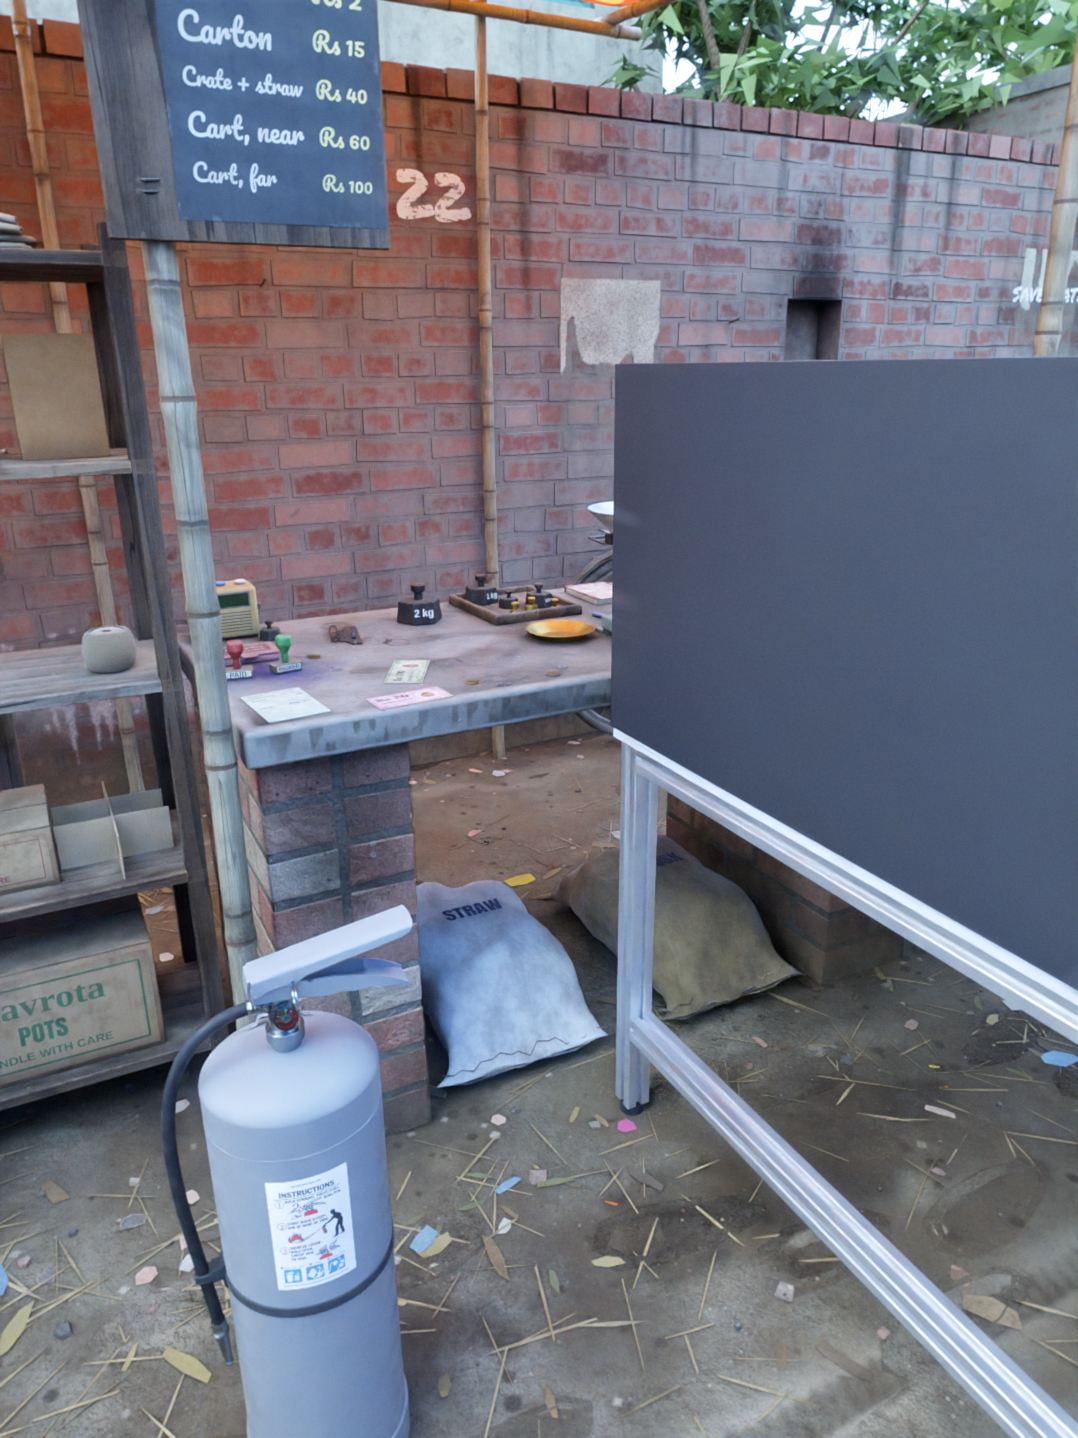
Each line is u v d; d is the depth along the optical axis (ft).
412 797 11.130
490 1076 6.569
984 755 3.393
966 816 3.502
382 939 3.734
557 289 11.123
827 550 3.902
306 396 10.242
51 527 9.532
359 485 10.748
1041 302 6.501
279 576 10.647
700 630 4.730
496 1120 6.326
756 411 4.140
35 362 5.203
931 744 3.591
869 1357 4.794
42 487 9.414
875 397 3.569
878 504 3.635
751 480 4.236
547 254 10.958
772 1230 5.504
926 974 7.790
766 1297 5.115
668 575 4.895
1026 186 13.706
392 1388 4.233
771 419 4.068
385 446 10.757
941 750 3.554
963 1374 4.031
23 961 5.925
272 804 5.249
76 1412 4.588
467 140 10.248
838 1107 6.408
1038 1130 6.196
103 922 6.335
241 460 10.136
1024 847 3.308
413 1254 5.386
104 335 5.882
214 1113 3.602
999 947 3.488
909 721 3.666
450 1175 5.908
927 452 3.406
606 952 8.138
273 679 5.838
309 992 3.703
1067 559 3.011
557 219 10.901
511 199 10.613
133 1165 6.012
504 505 11.572
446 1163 5.997
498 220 10.610
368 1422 4.132
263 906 5.672
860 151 12.372
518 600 7.621
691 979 7.235
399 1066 6.090
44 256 4.807
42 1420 4.555
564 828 10.335
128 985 6.147
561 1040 6.805
